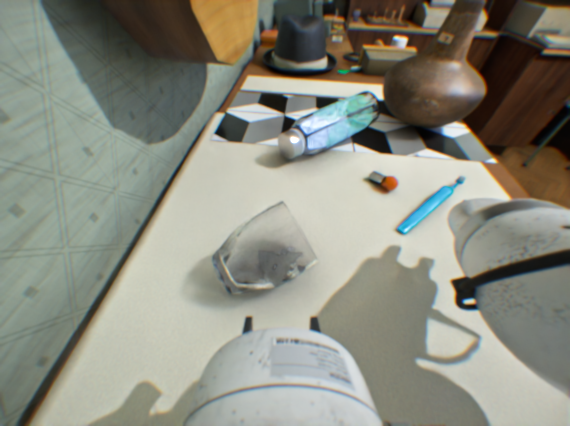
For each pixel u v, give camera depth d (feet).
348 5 5.100
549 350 0.326
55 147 0.701
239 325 0.730
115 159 0.936
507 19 4.870
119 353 0.667
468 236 0.557
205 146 1.390
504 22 4.919
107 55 0.855
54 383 0.618
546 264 0.263
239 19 1.080
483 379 0.657
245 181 1.191
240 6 1.079
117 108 0.923
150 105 1.122
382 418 0.594
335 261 0.896
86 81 0.781
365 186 1.196
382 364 0.673
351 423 0.227
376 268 0.882
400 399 0.620
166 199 1.086
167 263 0.865
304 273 0.857
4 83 0.568
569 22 4.516
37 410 0.582
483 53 5.401
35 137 0.645
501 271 0.311
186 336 0.704
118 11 0.692
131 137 1.014
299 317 0.753
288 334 0.333
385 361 0.678
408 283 0.845
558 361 0.323
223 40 0.899
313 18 2.232
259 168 1.267
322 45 2.244
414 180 1.244
